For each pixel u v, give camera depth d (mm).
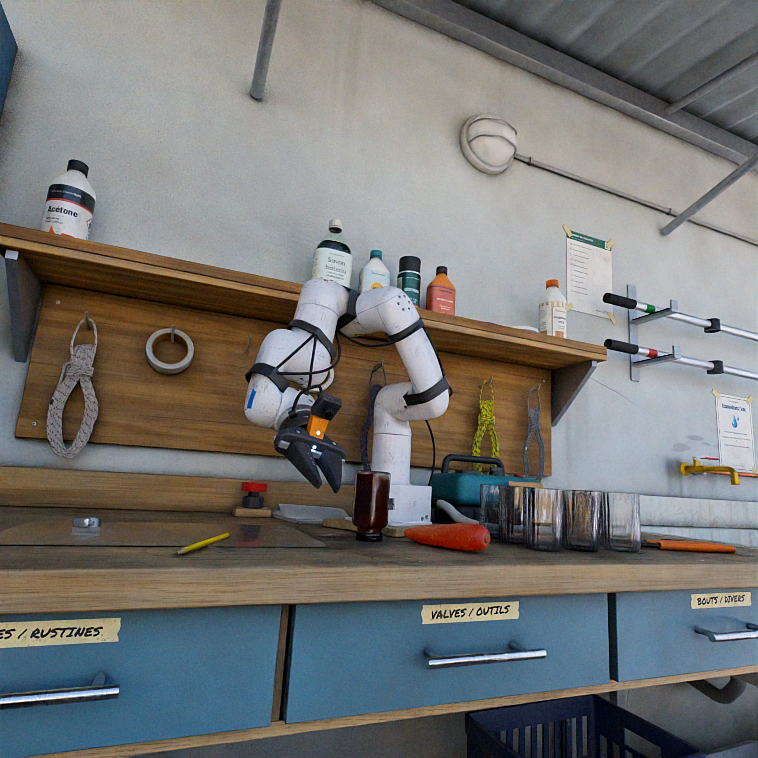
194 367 1177
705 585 771
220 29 1358
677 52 1788
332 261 1237
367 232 1436
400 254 1467
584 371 1476
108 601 467
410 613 611
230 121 1327
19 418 1029
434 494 1240
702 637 792
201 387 1176
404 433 993
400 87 1563
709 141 2089
